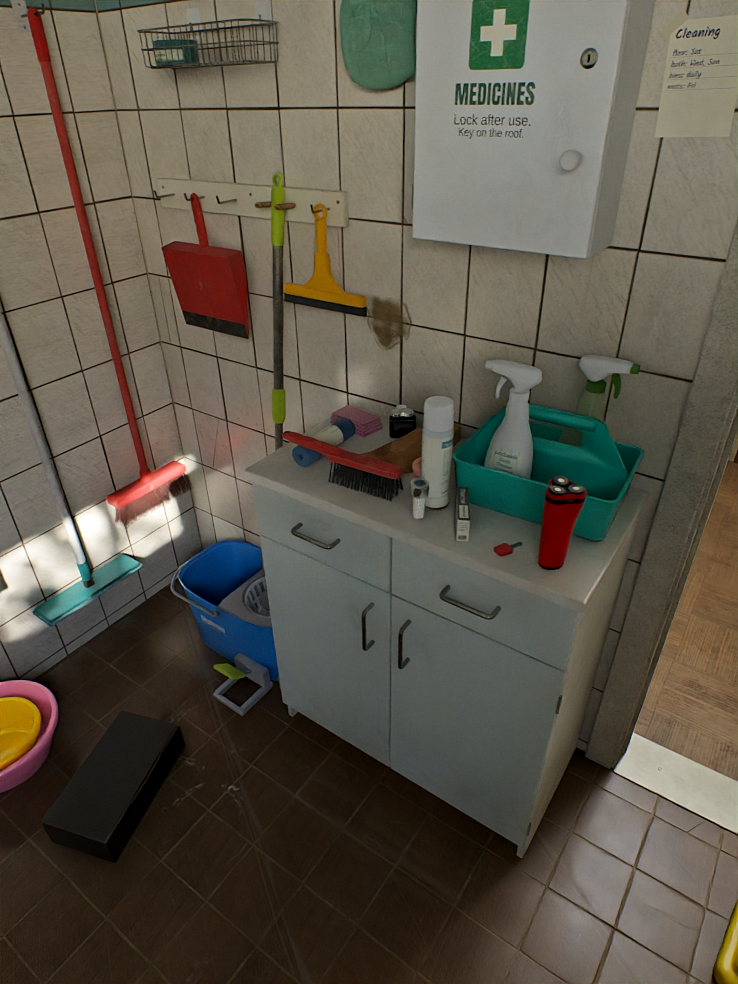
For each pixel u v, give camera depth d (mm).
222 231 1575
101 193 1633
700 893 1380
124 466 1964
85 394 1776
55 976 1268
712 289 1012
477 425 1401
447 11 926
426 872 1433
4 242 1475
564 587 1003
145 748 1615
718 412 1080
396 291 1362
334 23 1168
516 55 901
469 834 1505
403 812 1555
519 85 917
